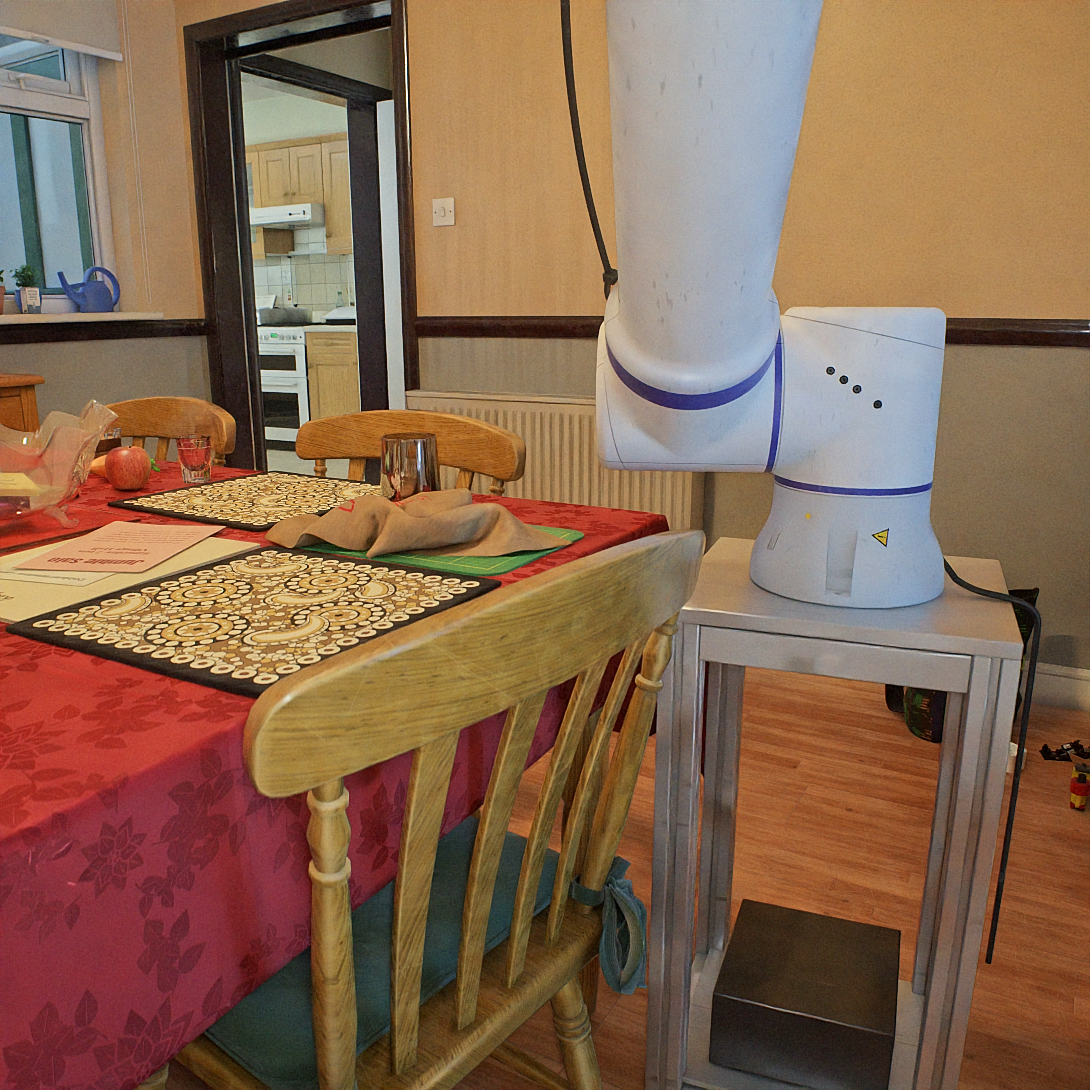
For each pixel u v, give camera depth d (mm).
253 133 7133
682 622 923
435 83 2930
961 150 2254
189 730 610
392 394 4753
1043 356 2267
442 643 535
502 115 2841
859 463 888
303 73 3976
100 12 3124
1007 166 2213
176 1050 601
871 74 2315
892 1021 1014
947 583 982
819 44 2358
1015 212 2227
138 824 559
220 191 3550
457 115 2917
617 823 876
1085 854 1753
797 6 503
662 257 688
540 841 757
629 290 760
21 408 2628
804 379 878
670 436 896
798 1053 1042
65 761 567
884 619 871
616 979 856
